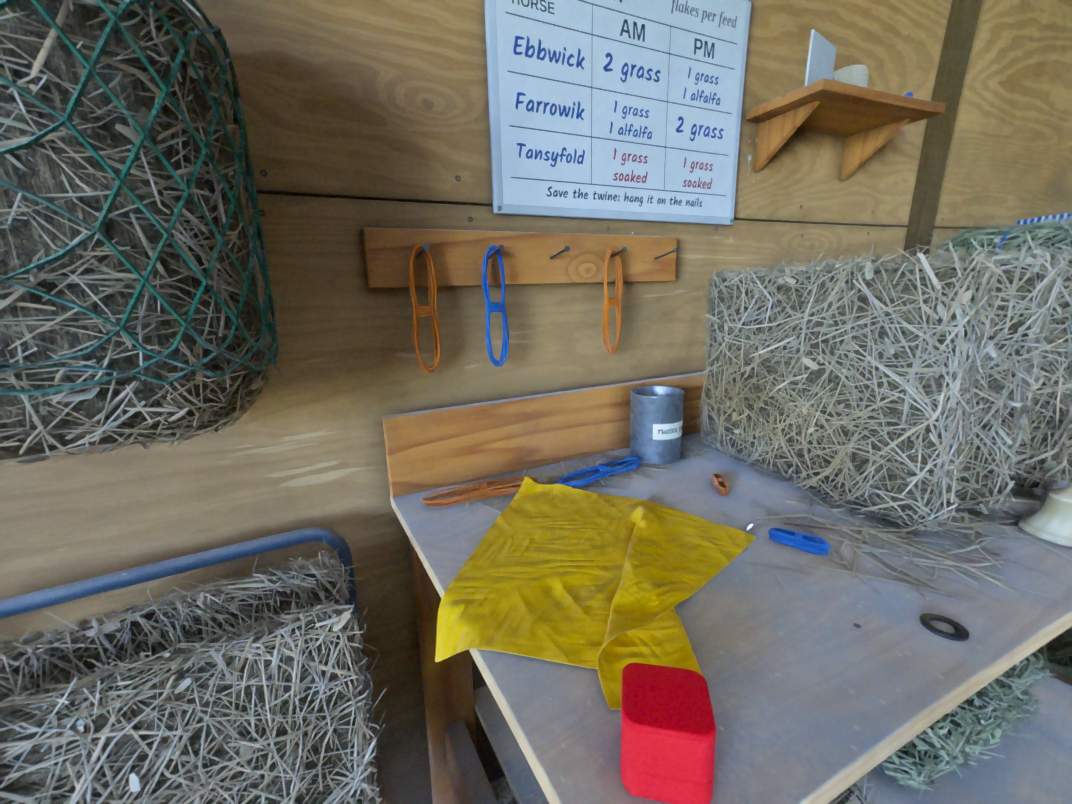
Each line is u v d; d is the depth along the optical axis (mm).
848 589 537
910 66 1269
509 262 844
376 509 840
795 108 996
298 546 791
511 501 780
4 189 383
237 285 497
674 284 1052
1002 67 1451
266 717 520
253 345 535
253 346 535
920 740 721
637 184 942
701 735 305
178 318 439
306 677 547
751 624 485
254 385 540
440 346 837
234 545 691
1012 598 523
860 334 675
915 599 520
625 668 358
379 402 807
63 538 652
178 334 441
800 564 586
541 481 855
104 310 420
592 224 930
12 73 375
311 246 717
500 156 808
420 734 972
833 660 438
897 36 1223
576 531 676
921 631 474
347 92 701
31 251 395
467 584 561
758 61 1040
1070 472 849
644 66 899
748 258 1141
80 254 407
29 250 394
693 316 1096
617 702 396
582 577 566
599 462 941
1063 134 1688
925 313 608
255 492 746
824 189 1217
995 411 667
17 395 413
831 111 1025
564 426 942
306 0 661
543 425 919
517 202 836
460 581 567
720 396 963
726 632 475
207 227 463
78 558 664
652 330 1048
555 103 833
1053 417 719
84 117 395
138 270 422
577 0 817
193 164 446
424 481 830
